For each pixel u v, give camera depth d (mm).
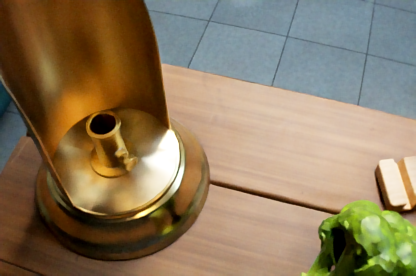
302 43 1982
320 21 2047
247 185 609
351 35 2003
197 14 2081
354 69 1907
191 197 582
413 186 580
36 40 486
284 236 574
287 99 676
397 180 585
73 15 492
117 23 503
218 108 670
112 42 527
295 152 632
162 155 580
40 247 572
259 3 2110
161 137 593
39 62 505
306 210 590
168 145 587
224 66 1927
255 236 575
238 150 636
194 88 689
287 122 656
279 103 673
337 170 617
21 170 628
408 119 655
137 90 583
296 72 1904
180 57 1956
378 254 412
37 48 493
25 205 601
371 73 1896
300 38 1997
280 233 576
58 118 575
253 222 584
